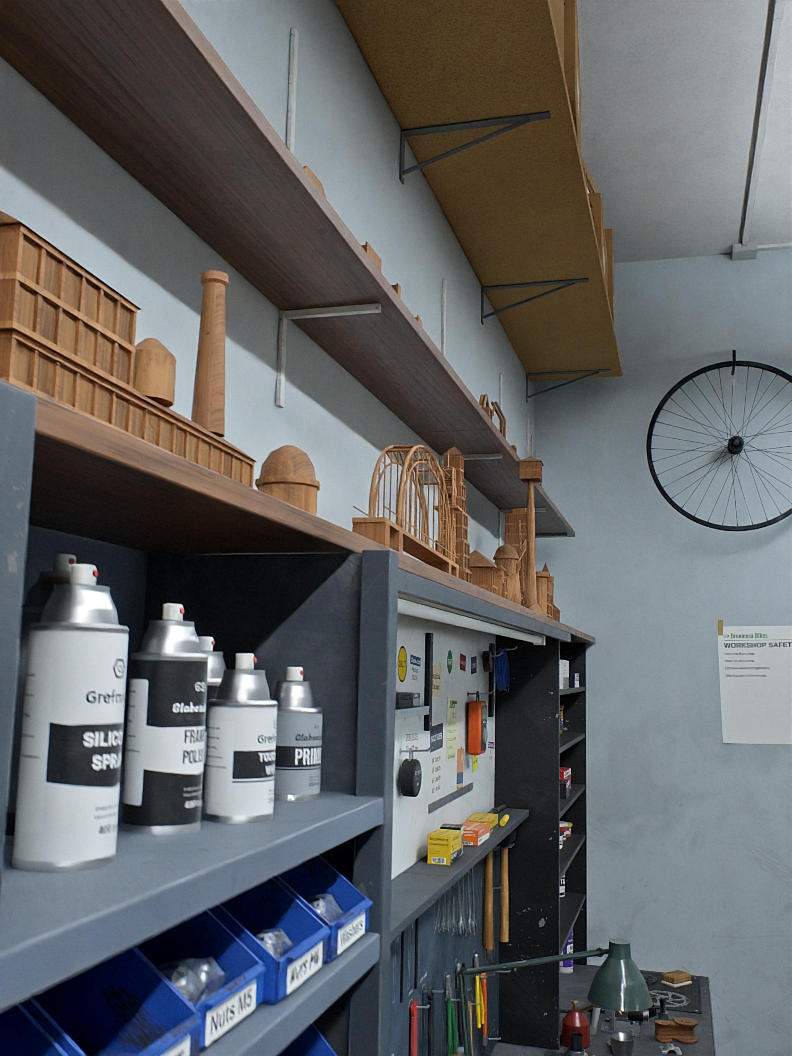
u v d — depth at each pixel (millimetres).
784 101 2830
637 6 2442
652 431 3751
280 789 893
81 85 885
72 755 581
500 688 2854
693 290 3875
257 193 1080
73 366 686
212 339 967
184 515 781
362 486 1800
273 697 921
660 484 3712
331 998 788
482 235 2586
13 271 622
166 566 1027
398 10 1710
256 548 990
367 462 1831
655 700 3701
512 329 3291
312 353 1564
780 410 3724
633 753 3696
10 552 416
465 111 2014
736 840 3560
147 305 1078
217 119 935
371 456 1856
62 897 509
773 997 3458
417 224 2215
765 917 3500
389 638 954
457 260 2616
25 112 880
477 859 2167
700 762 3629
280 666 1007
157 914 531
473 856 2149
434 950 2134
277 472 1083
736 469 3738
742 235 3695
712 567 3712
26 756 586
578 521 3871
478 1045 2565
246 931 725
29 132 885
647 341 3896
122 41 821
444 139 2123
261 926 827
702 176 3266
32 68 861
